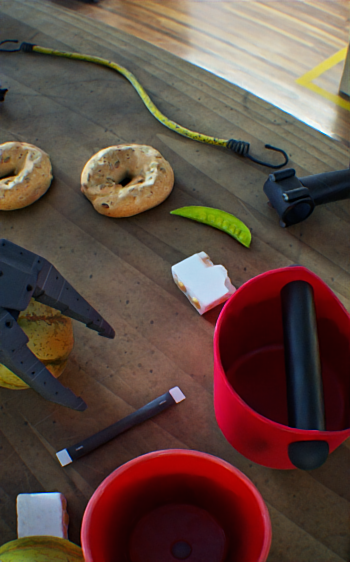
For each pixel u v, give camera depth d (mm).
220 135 611
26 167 550
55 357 401
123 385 446
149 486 349
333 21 2360
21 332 329
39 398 440
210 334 471
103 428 425
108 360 459
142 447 416
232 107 640
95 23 767
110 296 494
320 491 392
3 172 565
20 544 310
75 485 399
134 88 665
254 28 2292
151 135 613
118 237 531
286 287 382
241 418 336
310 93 2008
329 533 372
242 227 531
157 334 472
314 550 365
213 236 530
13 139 617
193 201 555
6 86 681
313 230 532
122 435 422
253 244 524
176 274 485
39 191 548
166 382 447
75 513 386
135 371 453
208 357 459
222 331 364
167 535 369
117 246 525
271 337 444
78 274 508
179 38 2239
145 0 2468
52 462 409
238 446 390
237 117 629
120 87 667
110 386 446
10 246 344
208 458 316
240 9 2402
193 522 375
